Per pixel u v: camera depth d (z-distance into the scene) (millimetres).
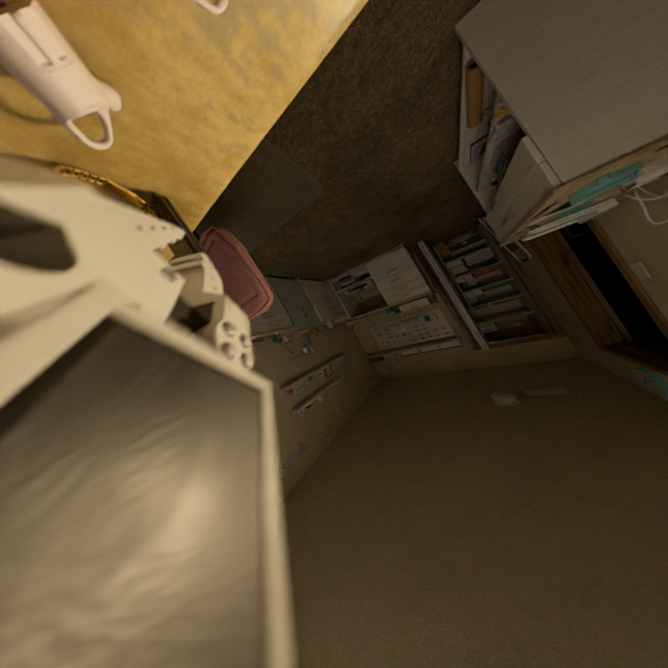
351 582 926
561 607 685
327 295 2841
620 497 929
